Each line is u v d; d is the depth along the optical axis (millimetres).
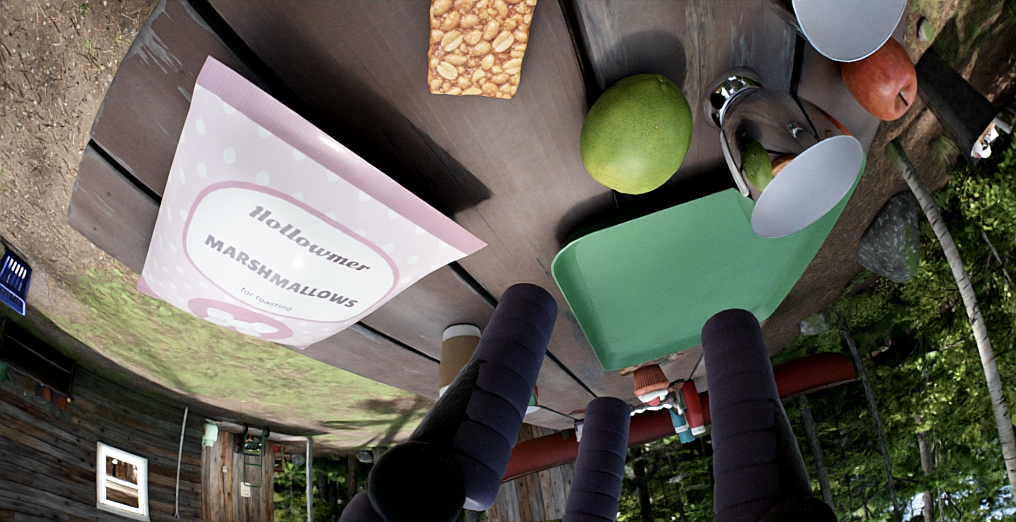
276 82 150
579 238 251
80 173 127
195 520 3268
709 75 170
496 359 63
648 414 2932
